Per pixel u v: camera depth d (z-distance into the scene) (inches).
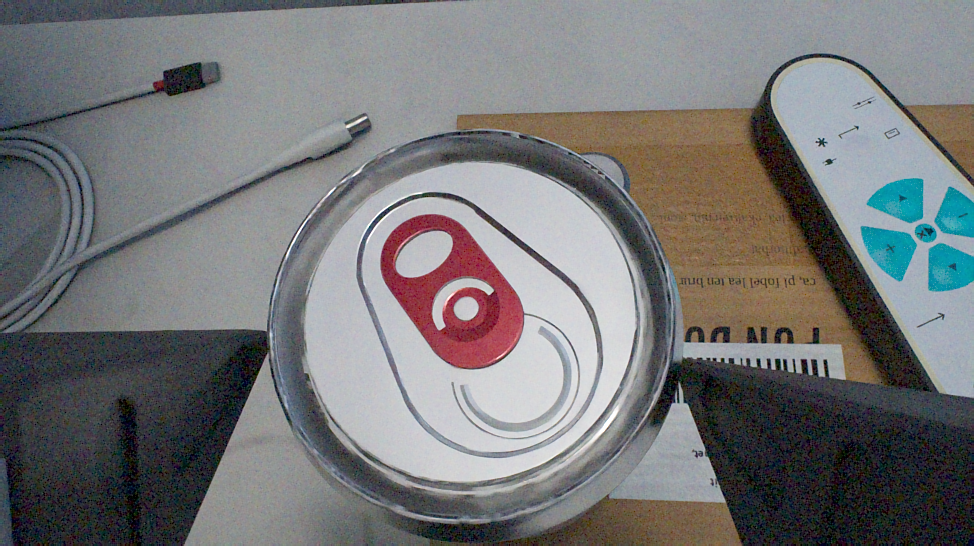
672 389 3.52
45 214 11.20
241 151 11.18
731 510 3.16
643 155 10.13
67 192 11.19
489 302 3.59
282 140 11.16
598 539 8.38
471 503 3.32
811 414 2.54
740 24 10.93
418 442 3.38
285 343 3.67
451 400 3.46
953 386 7.74
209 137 11.35
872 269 8.34
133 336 2.96
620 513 8.46
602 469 3.19
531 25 11.39
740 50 10.77
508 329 3.52
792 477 2.64
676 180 9.93
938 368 7.83
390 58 11.49
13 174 11.57
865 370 8.71
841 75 9.36
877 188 8.71
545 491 3.26
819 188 8.80
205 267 10.51
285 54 11.77
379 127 11.03
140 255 10.72
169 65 11.99
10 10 16.17
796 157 8.99
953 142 9.64
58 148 11.48
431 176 3.89
